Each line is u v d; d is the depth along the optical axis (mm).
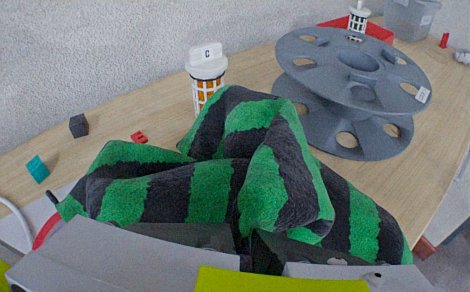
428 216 206
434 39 553
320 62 275
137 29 337
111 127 305
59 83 309
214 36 420
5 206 216
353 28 422
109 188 137
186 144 230
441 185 230
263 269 82
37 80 285
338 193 193
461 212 684
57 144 286
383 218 173
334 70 264
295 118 184
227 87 228
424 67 421
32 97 292
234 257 59
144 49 363
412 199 222
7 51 234
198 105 277
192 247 60
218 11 394
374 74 262
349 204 186
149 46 365
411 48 482
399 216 211
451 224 736
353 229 176
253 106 207
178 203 140
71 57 301
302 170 138
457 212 702
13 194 229
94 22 293
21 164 261
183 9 359
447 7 504
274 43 454
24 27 234
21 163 262
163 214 133
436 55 473
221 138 229
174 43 386
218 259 57
